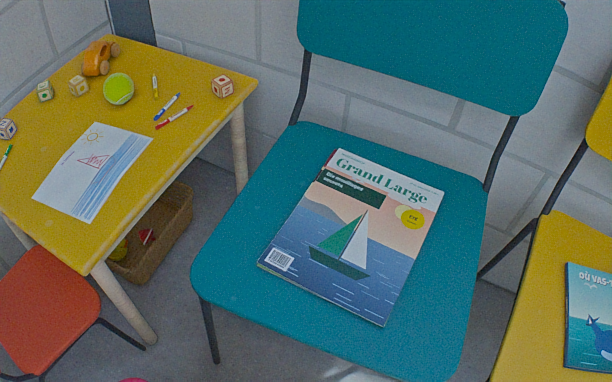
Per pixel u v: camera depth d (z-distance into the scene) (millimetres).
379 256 641
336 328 574
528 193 855
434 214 693
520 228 935
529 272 642
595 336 556
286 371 959
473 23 580
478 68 624
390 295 601
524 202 877
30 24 821
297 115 816
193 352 971
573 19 560
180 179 1302
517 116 662
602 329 563
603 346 544
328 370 966
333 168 747
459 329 579
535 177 817
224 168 1338
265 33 880
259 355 980
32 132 770
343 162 758
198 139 778
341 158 763
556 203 833
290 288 609
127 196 685
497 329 1044
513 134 775
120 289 753
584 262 657
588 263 656
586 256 665
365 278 617
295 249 642
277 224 677
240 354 978
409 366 543
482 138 818
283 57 907
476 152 850
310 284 606
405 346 561
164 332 996
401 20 623
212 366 954
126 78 795
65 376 890
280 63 923
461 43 609
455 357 552
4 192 671
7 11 729
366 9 632
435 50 634
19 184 685
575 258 662
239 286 606
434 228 689
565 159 751
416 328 579
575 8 545
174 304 1046
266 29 871
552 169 782
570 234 694
